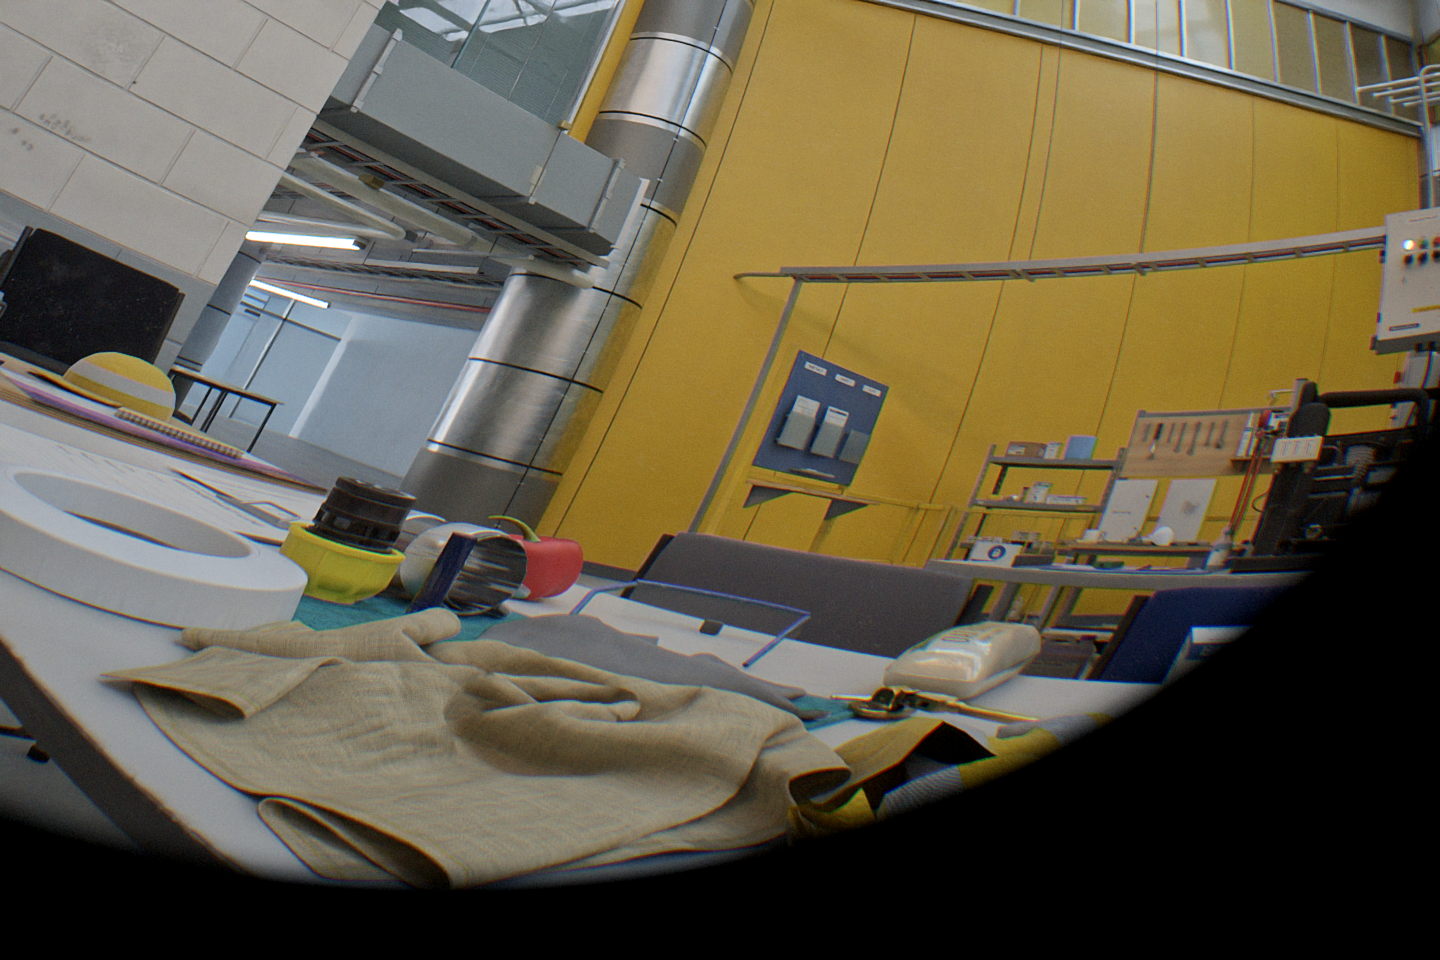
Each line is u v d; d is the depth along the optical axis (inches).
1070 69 288.82
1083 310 237.14
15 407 33.44
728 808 6.66
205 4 108.79
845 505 160.32
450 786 6.52
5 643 8.31
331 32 117.41
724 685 12.25
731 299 255.33
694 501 218.61
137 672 8.38
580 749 7.90
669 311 255.02
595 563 209.48
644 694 10.23
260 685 8.20
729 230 268.52
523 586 19.92
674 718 8.52
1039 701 12.92
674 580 37.32
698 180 279.30
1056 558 187.25
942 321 242.77
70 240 87.18
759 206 272.21
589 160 214.36
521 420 216.94
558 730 8.16
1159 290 236.03
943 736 7.68
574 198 209.34
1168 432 147.35
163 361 94.97
